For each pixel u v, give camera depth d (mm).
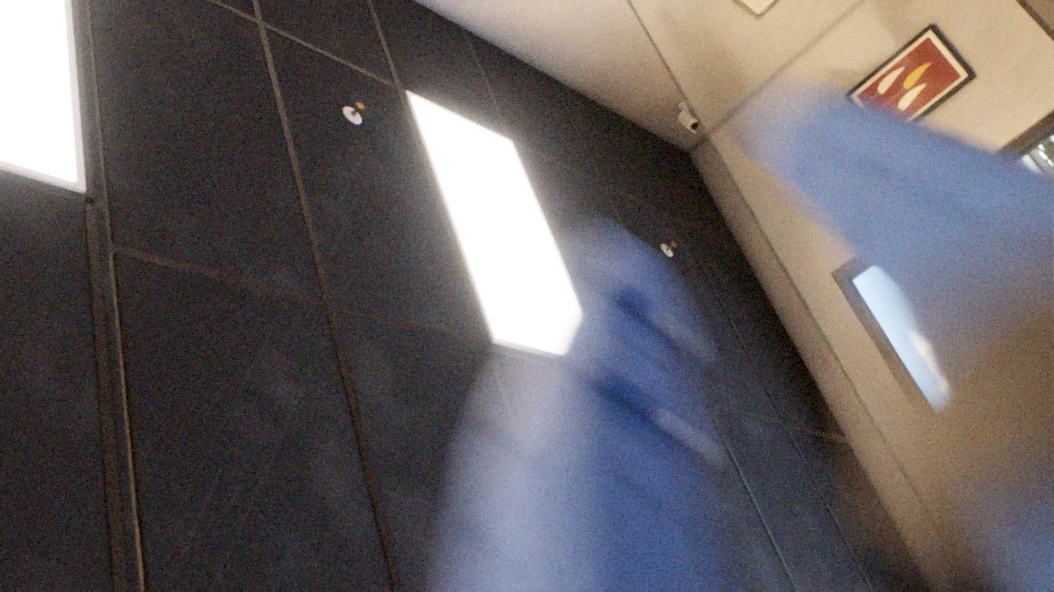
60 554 1774
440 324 3043
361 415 2543
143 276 2319
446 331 3042
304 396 2445
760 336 4888
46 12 2642
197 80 2946
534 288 3568
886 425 52
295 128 3153
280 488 2214
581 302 84
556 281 3720
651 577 69
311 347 2572
